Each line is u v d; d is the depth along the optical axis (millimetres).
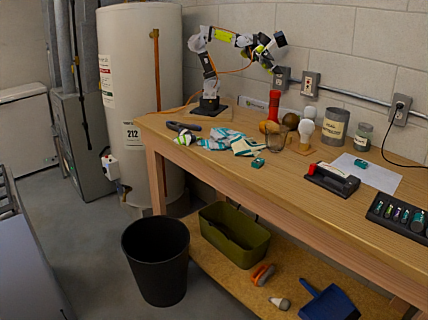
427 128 827
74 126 1781
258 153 916
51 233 1715
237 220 1526
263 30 1263
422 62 773
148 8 1207
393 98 866
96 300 1281
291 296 1158
